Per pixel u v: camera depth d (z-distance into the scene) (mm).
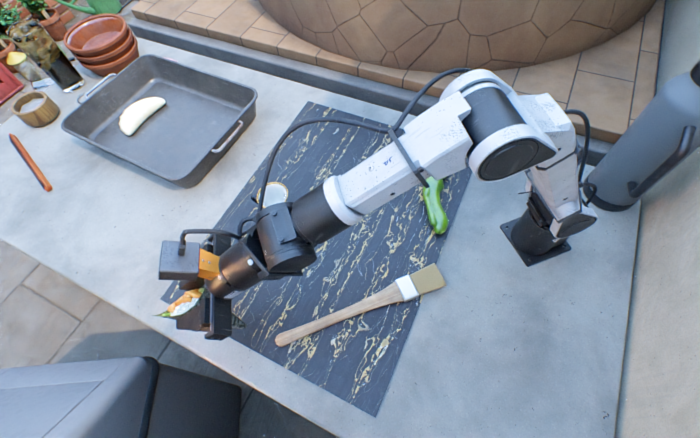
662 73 833
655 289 547
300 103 882
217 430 1100
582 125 747
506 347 564
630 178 594
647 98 768
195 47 1068
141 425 746
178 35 1069
